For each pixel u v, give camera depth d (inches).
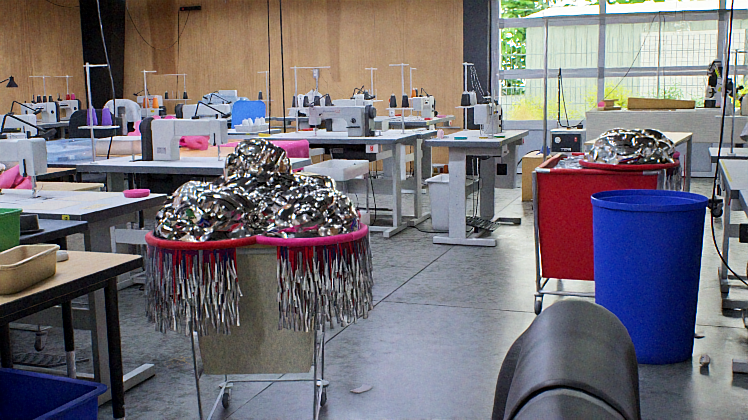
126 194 130.77
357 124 257.55
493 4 402.23
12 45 419.01
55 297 78.27
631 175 159.65
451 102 420.06
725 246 187.14
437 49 418.40
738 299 171.50
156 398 129.17
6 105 416.70
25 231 105.00
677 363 140.29
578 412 19.71
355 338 157.12
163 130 190.53
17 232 94.01
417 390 130.43
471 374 136.98
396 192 260.46
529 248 235.73
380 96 432.14
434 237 244.10
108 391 127.70
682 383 131.23
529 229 264.76
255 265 103.62
